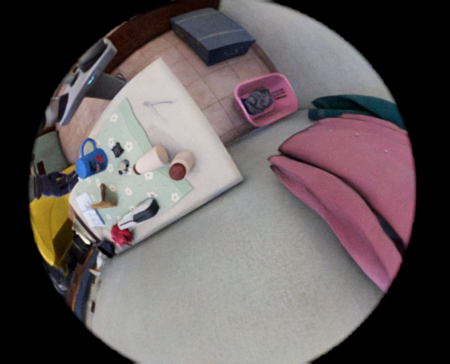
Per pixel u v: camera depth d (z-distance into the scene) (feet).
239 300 0.438
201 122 0.977
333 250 0.362
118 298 0.682
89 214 1.130
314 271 0.357
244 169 1.585
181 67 2.189
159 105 0.827
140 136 0.919
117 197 1.155
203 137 1.040
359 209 0.234
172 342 0.239
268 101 2.532
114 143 0.876
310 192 0.505
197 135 1.024
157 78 0.681
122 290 0.803
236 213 1.013
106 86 0.831
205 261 0.770
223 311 0.411
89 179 0.954
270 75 1.892
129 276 1.000
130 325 0.327
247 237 0.761
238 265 0.626
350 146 0.458
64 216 1.288
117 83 1.060
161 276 0.818
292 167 0.690
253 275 0.528
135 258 1.293
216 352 0.172
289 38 0.770
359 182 0.292
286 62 1.674
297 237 0.556
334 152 0.543
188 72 2.328
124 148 0.932
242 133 3.478
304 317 0.203
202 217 1.245
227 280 0.574
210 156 1.134
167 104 0.839
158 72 0.647
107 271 1.442
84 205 1.063
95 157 0.736
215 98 2.877
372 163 0.266
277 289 0.397
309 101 2.210
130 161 1.007
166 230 1.451
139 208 1.071
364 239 0.178
